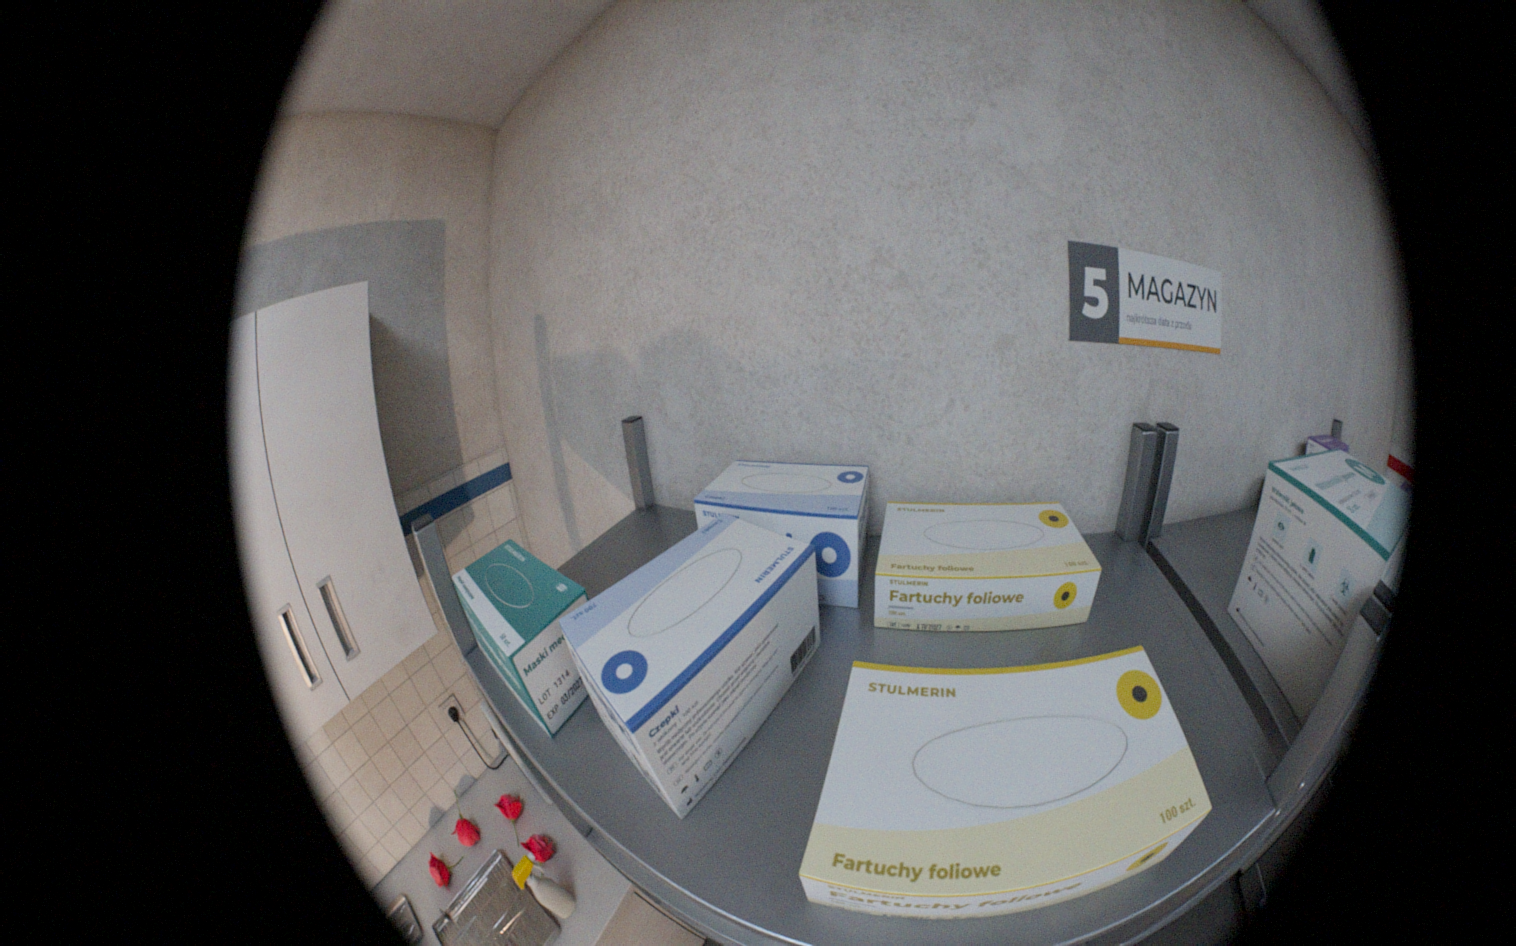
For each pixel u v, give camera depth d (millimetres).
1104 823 75
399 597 258
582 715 210
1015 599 288
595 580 391
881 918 97
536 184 585
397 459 412
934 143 380
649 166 493
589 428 640
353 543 166
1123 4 222
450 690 439
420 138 348
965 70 345
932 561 327
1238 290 252
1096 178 322
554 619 212
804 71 402
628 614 212
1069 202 343
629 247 531
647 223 513
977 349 416
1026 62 315
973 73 343
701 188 476
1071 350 378
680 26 428
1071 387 386
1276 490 121
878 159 404
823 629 338
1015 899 71
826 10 371
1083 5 254
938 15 334
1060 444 403
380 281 326
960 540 353
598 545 469
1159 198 290
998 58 326
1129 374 355
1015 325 396
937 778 139
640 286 538
